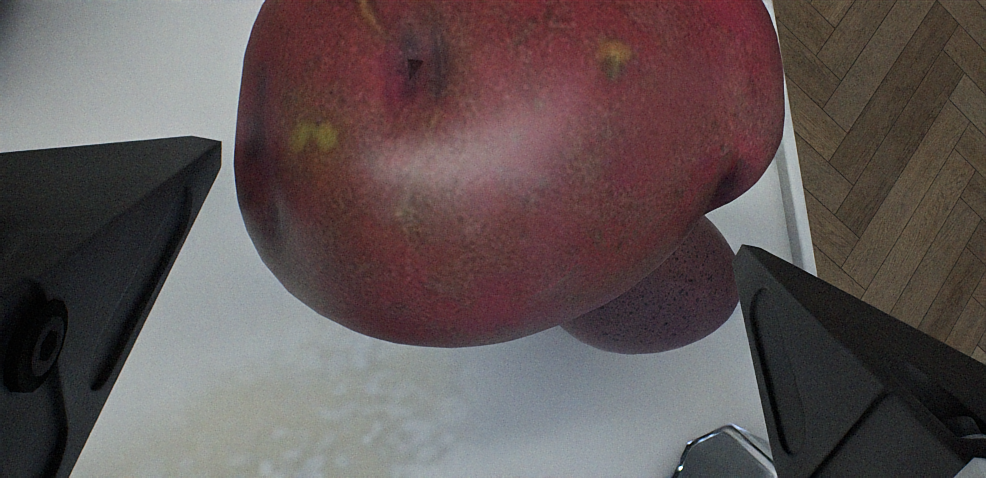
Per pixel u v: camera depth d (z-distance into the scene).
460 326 0.094
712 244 0.232
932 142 1.391
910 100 1.377
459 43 0.085
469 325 0.095
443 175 0.083
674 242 0.106
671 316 0.221
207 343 0.227
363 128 0.083
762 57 0.106
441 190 0.083
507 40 0.085
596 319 0.218
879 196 1.344
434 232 0.084
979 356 1.410
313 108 0.085
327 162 0.084
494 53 0.084
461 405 0.252
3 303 0.057
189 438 0.223
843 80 1.327
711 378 0.285
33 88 0.214
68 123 0.216
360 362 0.241
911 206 1.369
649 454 0.275
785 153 0.291
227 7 0.232
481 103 0.084
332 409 0.238
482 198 0.084
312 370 0.236
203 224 0.227
